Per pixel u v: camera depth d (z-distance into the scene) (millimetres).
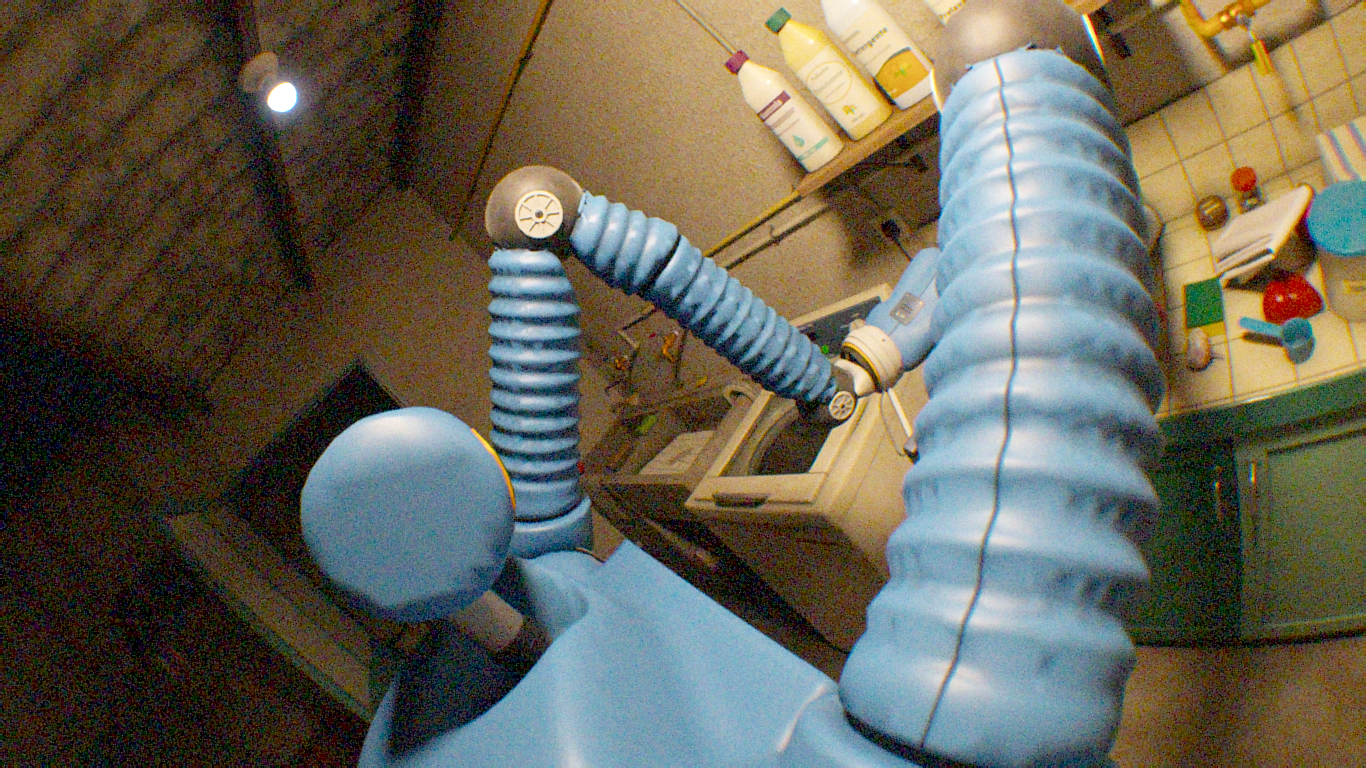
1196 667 568
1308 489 290
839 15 685
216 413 2211
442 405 2602
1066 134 153
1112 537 103
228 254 1617
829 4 689
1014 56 178
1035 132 161
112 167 881
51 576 1714
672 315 591
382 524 260
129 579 1883
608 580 518
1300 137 305
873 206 1154
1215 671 511
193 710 1838
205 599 2004
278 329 2395
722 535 1486
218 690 1914
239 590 1439
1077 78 161
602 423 2870
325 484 256
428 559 264
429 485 267
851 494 1031
